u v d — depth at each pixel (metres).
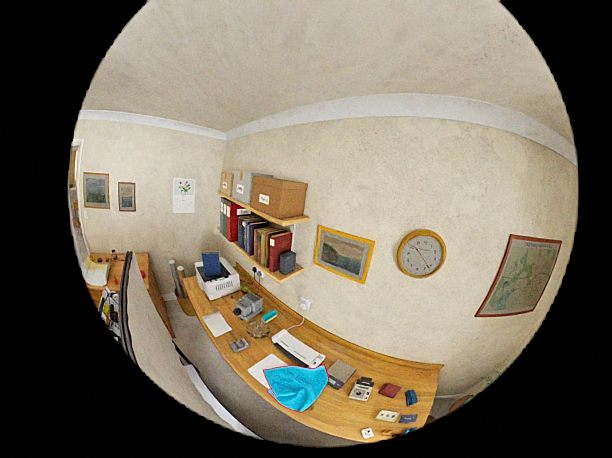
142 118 0.721
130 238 0.712
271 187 0.809
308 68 0.525
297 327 0.878
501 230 0.364
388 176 0.701
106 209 0.419
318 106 0.861
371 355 0.615
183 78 0.459
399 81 0.499
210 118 1.138
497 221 0.384
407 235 0.621
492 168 0.410
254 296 0.982
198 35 0.231
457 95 0.424
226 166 1.710
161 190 1.113
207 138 1.534
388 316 0.632
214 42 0.300
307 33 0.328
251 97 0.799
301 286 0.973
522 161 0.289
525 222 0.268
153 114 0.778
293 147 1.048
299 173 1.006
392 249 0.670
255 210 0.876
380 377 0.416
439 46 0.242
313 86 0.666
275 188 0.791
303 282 0.964
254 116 1.129
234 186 1.077
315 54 0.434
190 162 1.401
